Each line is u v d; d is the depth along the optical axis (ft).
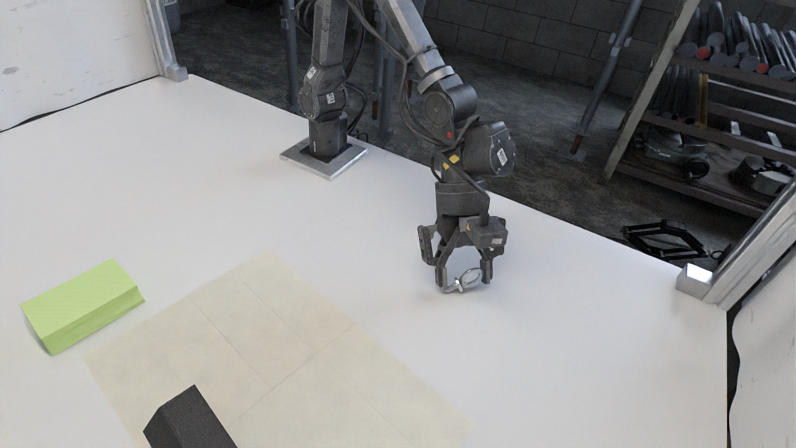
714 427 1.777
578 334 2.093
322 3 2.319
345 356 1.914
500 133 1.874
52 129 3.147
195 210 2.580
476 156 1.906
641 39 9.448
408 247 2.470
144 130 3.221
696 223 6.662
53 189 2.634
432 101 1.982
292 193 2.770
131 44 3.654
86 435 1.584
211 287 2.151
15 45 2.974
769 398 1.617
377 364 1.895
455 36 11.663
